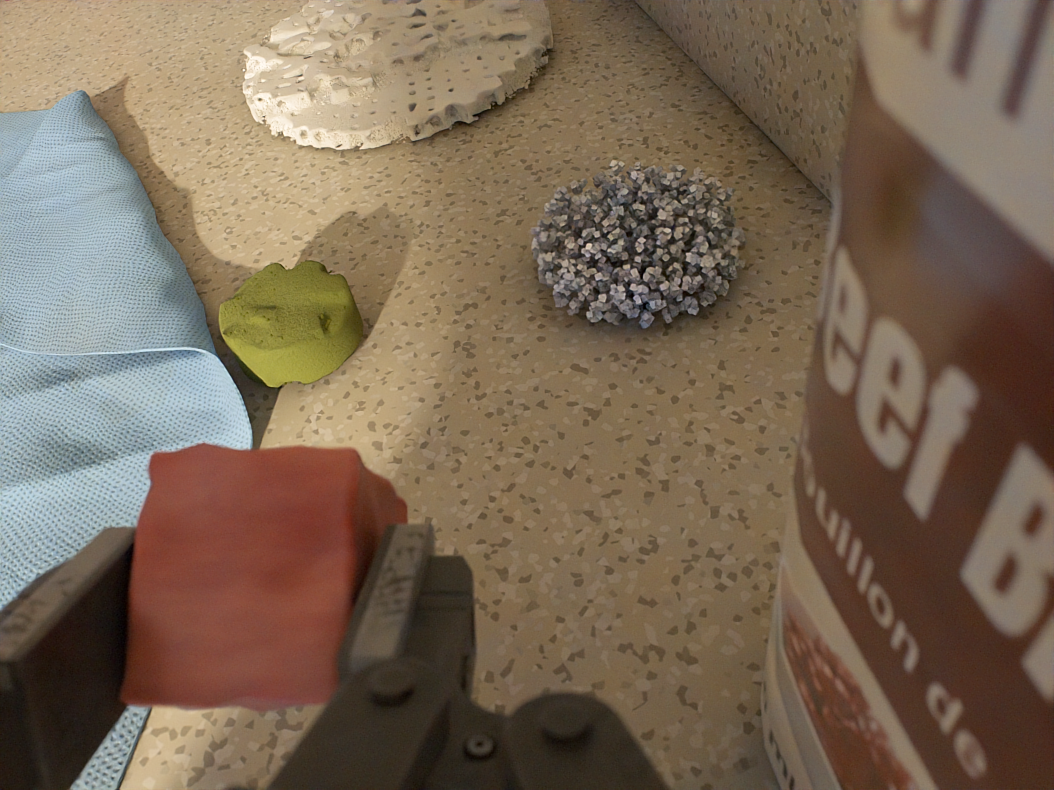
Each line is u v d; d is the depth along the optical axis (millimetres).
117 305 279
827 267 86
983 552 67
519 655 190
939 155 58
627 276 245
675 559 200
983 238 56
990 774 76
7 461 253
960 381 63
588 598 197
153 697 113
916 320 67
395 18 389
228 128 376
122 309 277
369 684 88
